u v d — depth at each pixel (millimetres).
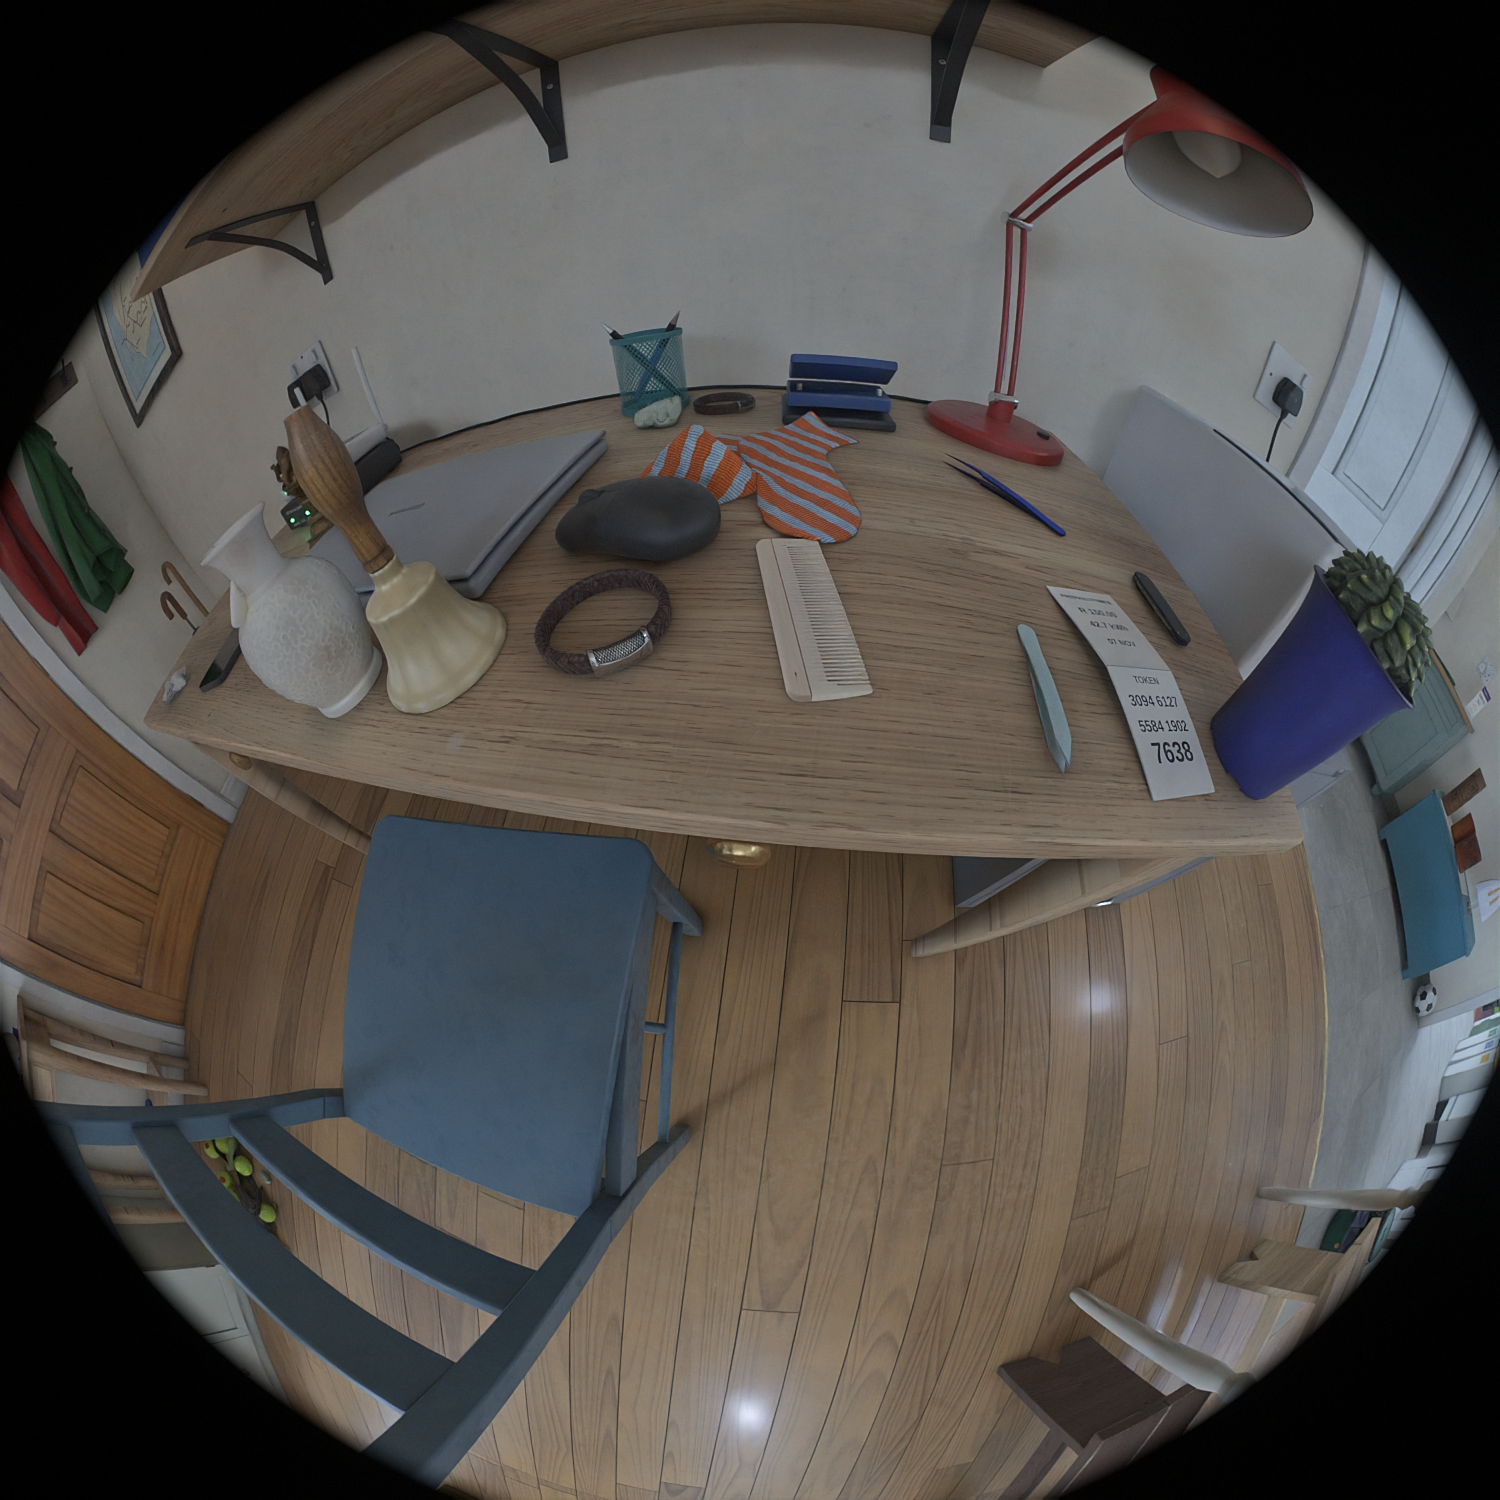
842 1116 651
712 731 182
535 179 178
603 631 215
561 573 245
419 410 463
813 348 419
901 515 270
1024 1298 347
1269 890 754
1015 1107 621
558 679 200
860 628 211
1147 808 157
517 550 264
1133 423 328
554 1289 138
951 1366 259
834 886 886
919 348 394
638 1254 487
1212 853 155
